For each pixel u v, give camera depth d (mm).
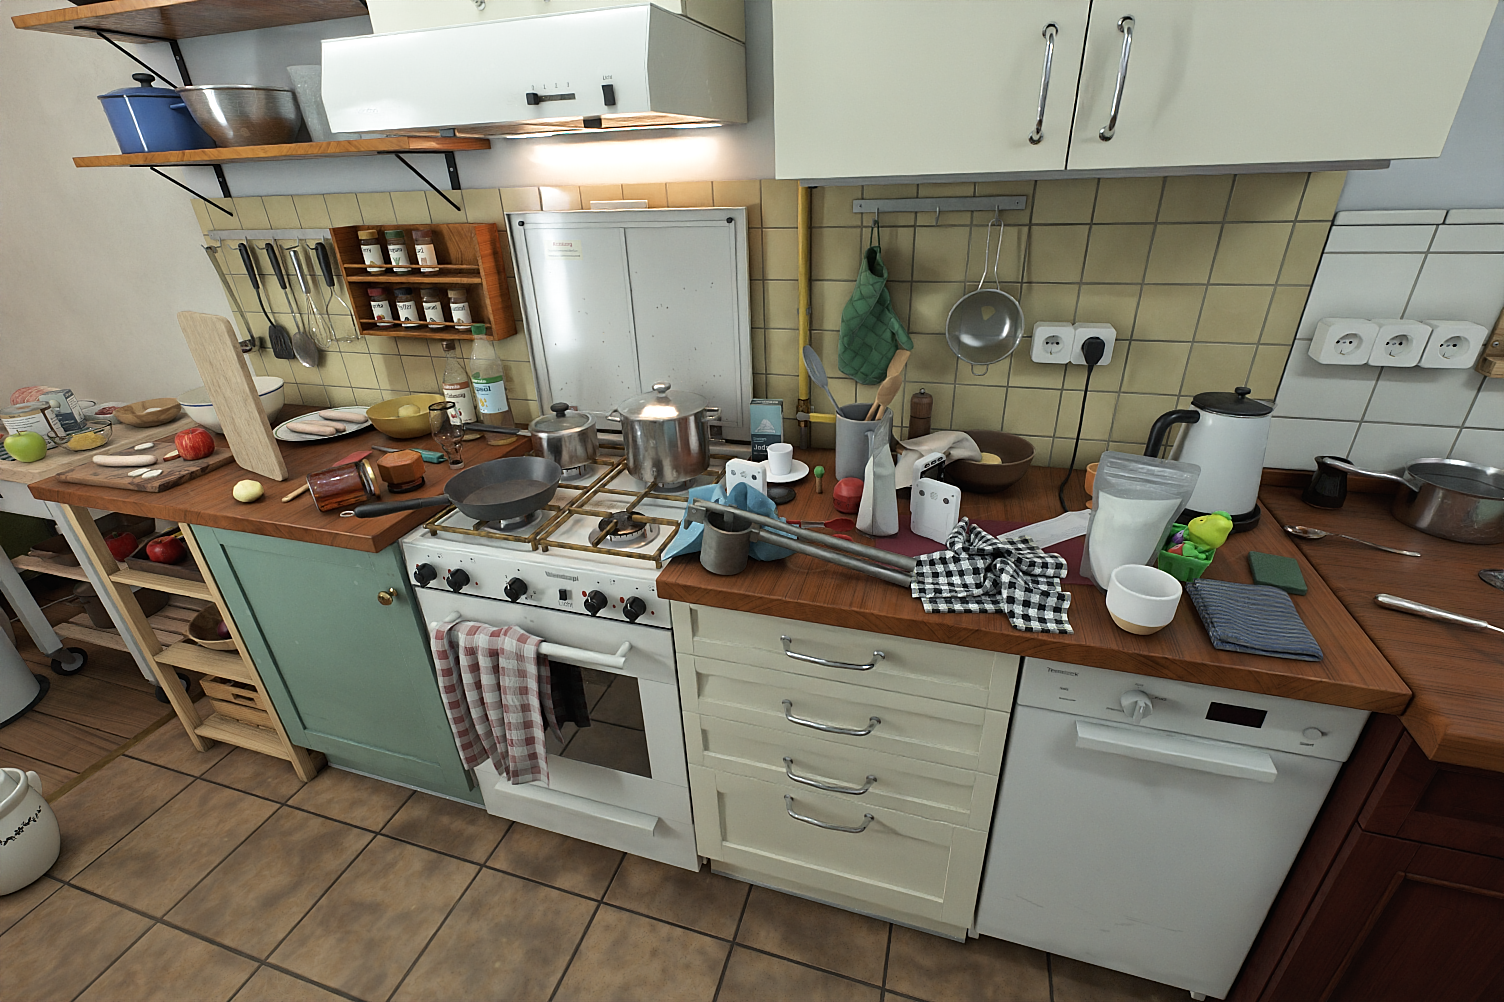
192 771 1969
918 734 1170
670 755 1404
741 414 1613
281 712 1790
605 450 1751
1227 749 994
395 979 1438
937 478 1310
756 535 1108
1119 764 1070
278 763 1984
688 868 1573
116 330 2215
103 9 1404
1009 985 1383
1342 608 994
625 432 1469
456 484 1431
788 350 1543
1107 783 1093
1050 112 949
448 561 1351
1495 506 1101
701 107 1136
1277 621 952
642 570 1235
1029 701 1063
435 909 1572
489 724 1413
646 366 1639
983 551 1066
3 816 1576
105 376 2336
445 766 1662
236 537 1507
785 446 1477
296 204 1775
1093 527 1038
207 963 1482
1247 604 985
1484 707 813
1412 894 943
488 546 1352
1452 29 797
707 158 1421
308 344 1958
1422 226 1118
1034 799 1153
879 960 1436
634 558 1241
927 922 1470
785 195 1399
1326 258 1175
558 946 1486
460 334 1705
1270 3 834
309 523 1366
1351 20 819
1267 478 1351
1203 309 1264
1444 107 828
